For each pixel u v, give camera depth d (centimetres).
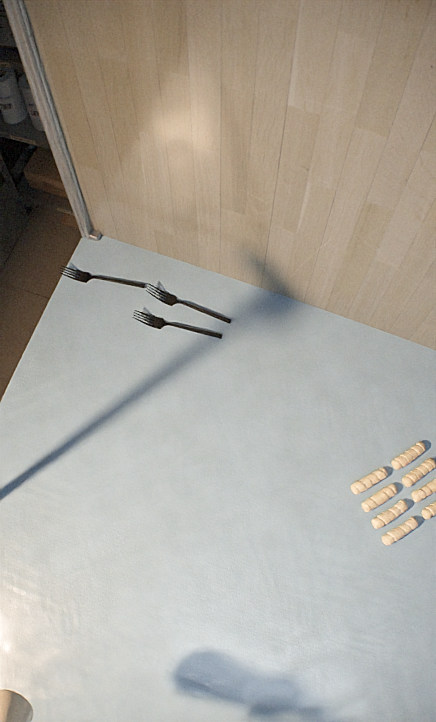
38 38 85.9
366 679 109.2
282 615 114.1
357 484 120.3
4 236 240.5
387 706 107.0
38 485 123.0
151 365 131.0
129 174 113.8
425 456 123.7
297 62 74.4
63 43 85.5
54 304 135.9
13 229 241.4
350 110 78.8
